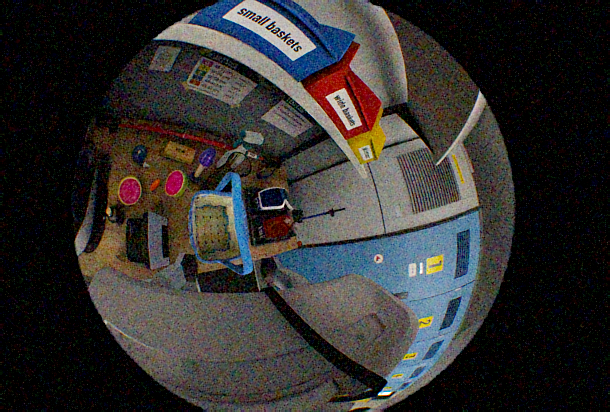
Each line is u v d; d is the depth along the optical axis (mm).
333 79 108
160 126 255
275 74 93
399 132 569
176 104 238
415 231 589
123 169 155
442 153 226
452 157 400
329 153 814
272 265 103
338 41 69
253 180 577
